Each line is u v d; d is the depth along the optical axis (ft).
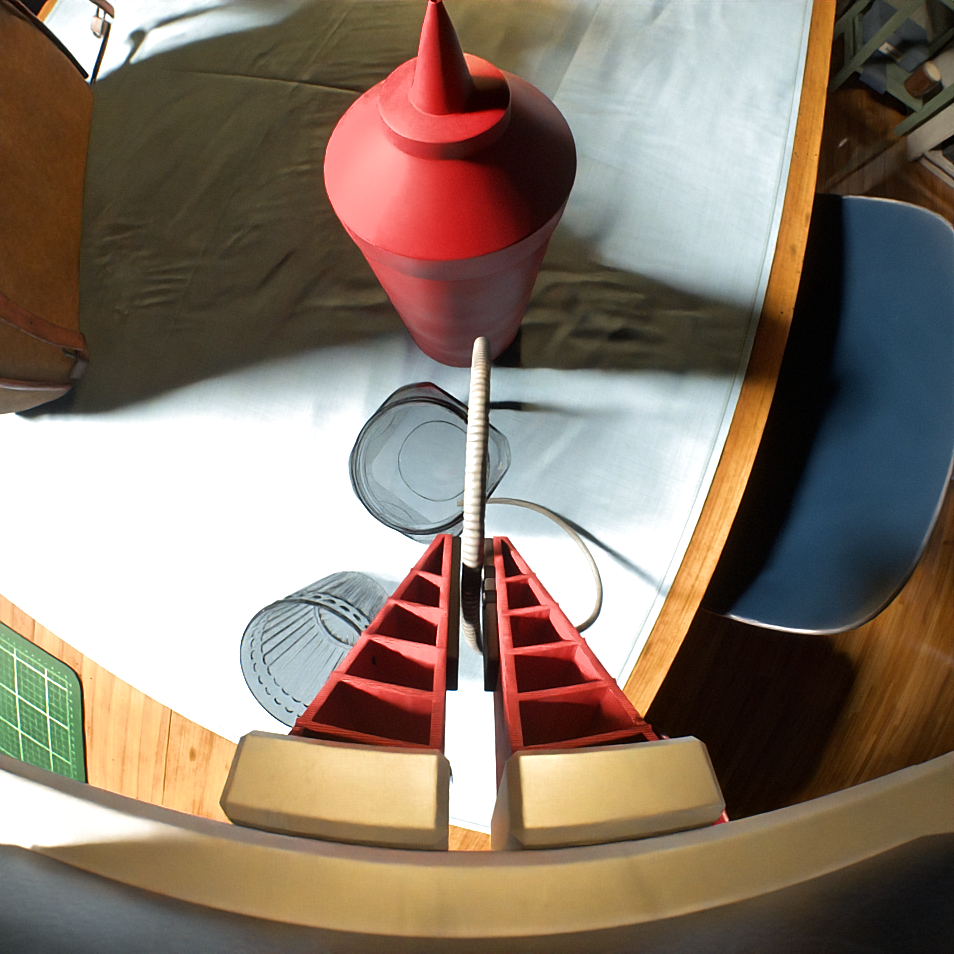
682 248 1.001
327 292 0.990
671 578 1.038
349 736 0.167
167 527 1.007
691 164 0.990
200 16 0.927
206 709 1.032
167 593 1.015
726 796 3.728
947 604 3.701
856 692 3.712
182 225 0.969
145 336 0.982
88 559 1.006
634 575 1.035
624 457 1.022
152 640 1.020
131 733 1.037
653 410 1.018
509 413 1.012
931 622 3.704
